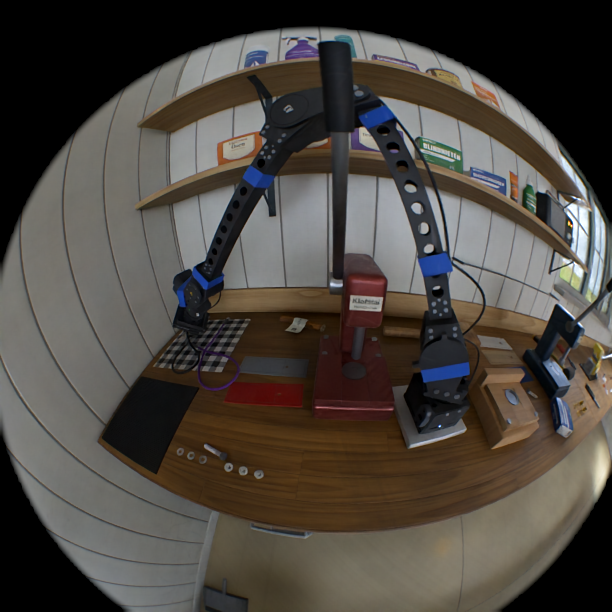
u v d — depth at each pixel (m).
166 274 0.552
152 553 0.266
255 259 0.613
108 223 0.253
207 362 0.500
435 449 0.295
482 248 0.471
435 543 0.591
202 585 0.382
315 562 0.615
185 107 0.157
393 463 0.287
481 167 0.285
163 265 0.527
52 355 0.157
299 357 0.511
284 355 0.519
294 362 0.493
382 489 0.254
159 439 0.306
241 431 0.345
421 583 0.396
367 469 0.284
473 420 0.327
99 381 0.309
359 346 0.339
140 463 0.254
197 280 0.367
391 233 0.516
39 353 0.115
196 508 0.637
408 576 0.462
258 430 0.349
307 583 0.506
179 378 0.452
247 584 0.467
